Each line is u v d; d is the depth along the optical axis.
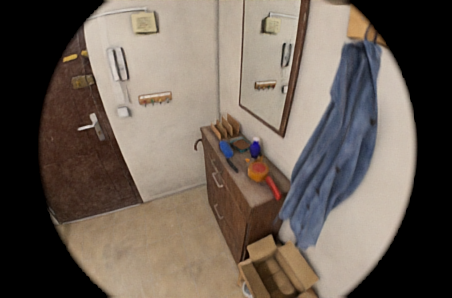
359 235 0.540
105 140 1.322
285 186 0.826
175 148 1.647
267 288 0.847
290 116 0.761
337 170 0.436
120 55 1.038
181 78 1.324
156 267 1.299
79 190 1.435
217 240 1.522
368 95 0.354
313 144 0.518
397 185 0.398
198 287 1.191
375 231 0.478
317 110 0.618
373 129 0.419
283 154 0.871
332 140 0.445
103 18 0.889
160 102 1.331
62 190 1.350
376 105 0.338
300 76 0.652
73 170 1.315
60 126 1.100
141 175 1.646
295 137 0.762
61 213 1.455
